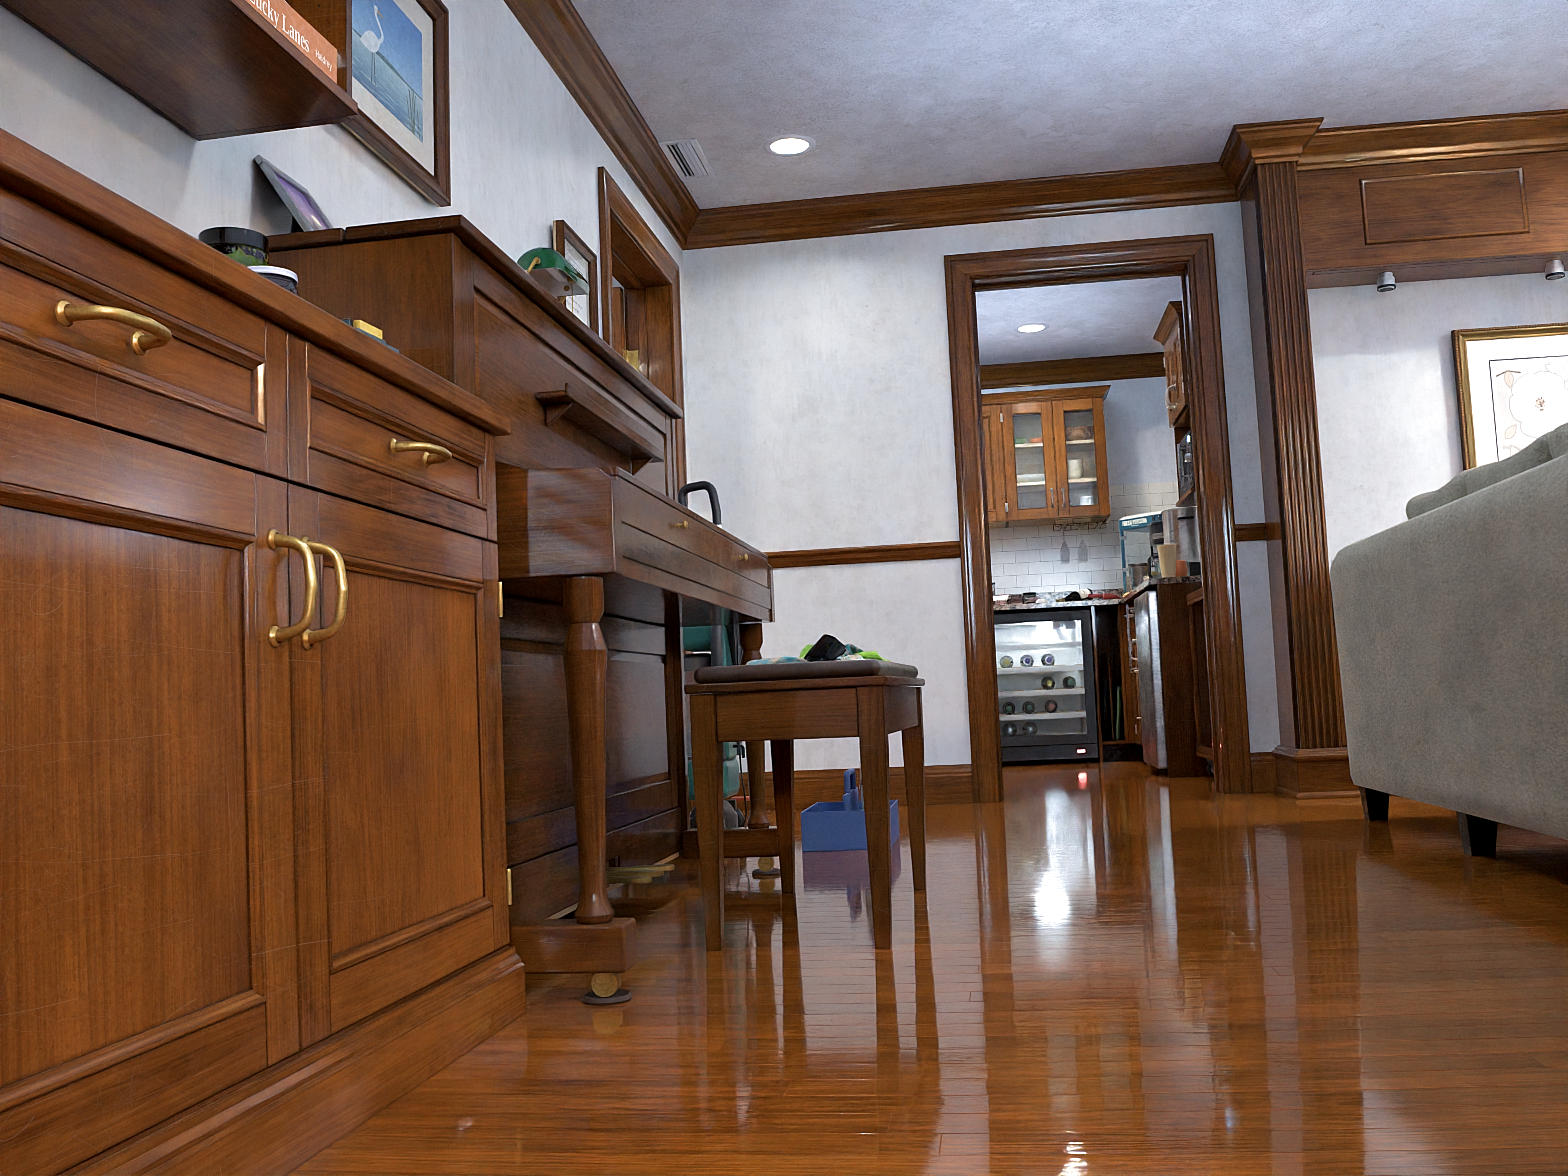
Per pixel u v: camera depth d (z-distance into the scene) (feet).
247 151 7.357
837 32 13.417
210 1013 3.920
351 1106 4.616
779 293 18.242
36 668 3.301
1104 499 26.250
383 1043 4.896
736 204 18.025
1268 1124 4.255
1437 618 10.154
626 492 6.952
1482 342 16.786
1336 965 6.557
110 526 3.621
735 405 18.227
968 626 17.500
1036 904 8.930
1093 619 25.289
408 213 9.478
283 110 6.574
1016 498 26.500
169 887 3.791
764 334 18.234
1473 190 16.167
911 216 17.965
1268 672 16.986
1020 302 23.184
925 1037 5.589
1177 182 17.368
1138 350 26.853
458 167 10.460
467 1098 4.965
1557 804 8.166
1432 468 16.855
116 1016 3.520
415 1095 5.026
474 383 7.074
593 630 6.655
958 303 17.823
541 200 12.472
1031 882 9.963
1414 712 10.918
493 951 6.165
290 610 4.512
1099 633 27.153
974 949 7.466
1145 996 6.127
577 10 12.747
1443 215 16.200
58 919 3.323
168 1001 3.749
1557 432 9.251
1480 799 9.526
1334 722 15.696
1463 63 14.532
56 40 5.748
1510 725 8.845
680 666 11.374
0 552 3.197
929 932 8.069
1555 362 16.647
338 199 8.420
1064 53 14.053
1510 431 16.675
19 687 3.237
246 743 4.221
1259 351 16.826
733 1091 4.928
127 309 3.718
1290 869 9.945
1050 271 17.693
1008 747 25.319
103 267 3.602
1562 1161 3.759
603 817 6.618
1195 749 20.278
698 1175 4.051
